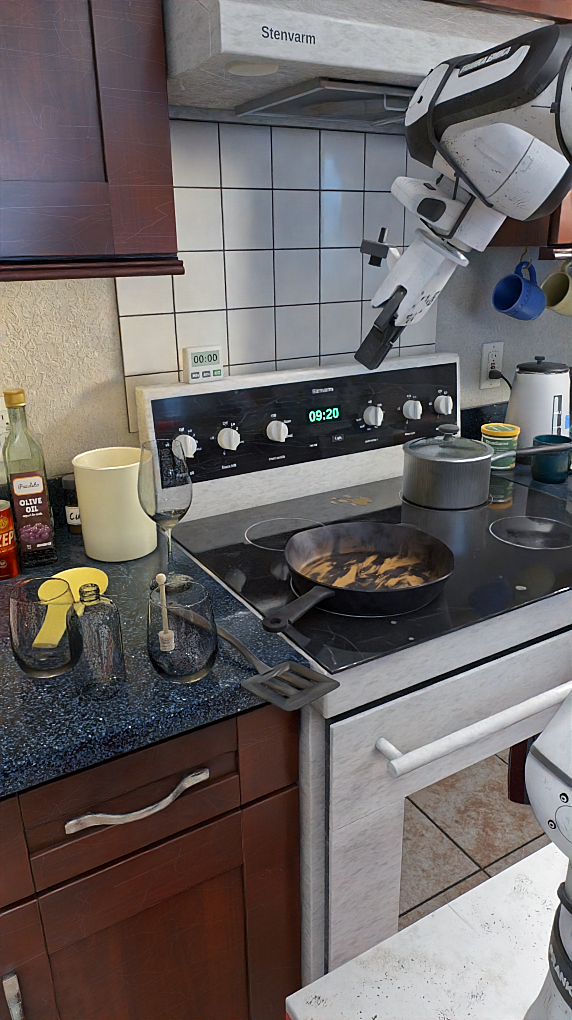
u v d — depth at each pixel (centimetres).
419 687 101.2
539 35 54.3
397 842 105.3
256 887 102.9
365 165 147.6
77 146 91.7
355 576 113.1
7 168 88.5
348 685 92.1
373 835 102.0
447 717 102.5
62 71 88.4
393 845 105.1
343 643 95.3
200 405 134.5
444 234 83.7
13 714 82.2
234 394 137.5
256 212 138.7
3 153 87.8
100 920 90.2
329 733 96.0
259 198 138.2
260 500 145.7
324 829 103.9
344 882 101.8
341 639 96.3
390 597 99.6
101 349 132.3
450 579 112.7
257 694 83.6
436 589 103.0
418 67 95.8
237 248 138.9
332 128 140.1
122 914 91.7
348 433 152.5
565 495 148.7
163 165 96.8
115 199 95.0
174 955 99.8
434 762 104.1
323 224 146.7
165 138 95.9
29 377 127.3
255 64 94.6
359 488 154.9
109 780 84.6
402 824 104.7
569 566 116.4
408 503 145.6
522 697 110.5
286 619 92.2
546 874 77.2
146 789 88.8
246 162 134.8
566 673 114.8
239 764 94.3
